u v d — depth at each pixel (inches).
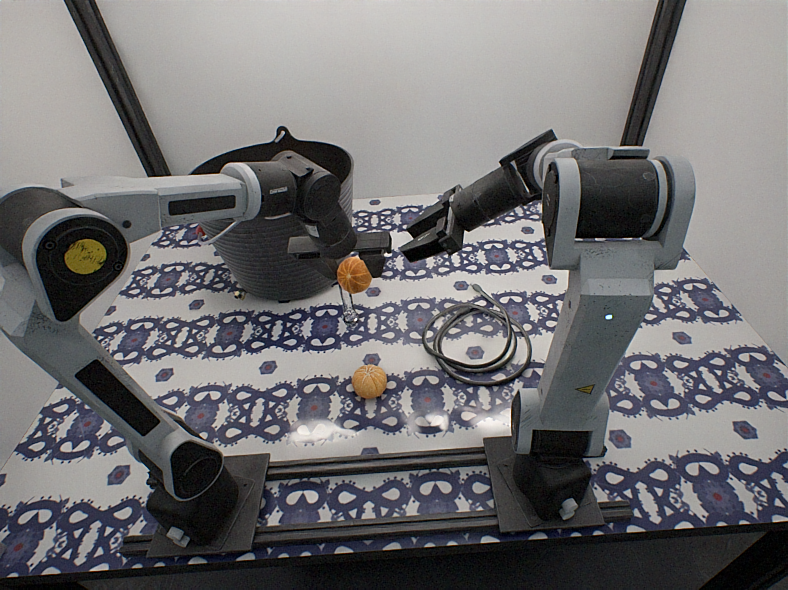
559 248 12.95
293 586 40.00
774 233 29.38
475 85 41.42
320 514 23.68
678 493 23.53
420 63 39.96
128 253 13.59
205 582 40.61
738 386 28.26
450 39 38.81
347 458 25.11
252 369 31.37
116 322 35.75
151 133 42.51
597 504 22.32
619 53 40.21
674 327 32.26
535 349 31.39
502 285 36.67
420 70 40.34
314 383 30.17
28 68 30.64
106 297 36.89
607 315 13.12
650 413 27.15
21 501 25.06
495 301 34.67
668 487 23.79
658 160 12.76
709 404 27.40
